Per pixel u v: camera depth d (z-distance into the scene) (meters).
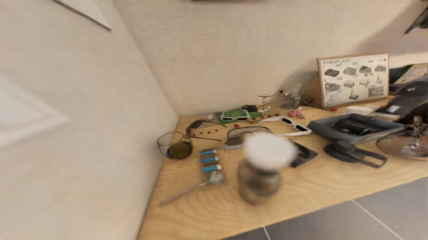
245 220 0.166
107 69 0.206
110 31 0.248
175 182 0.238
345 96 0.519
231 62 0.469
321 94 0.502
